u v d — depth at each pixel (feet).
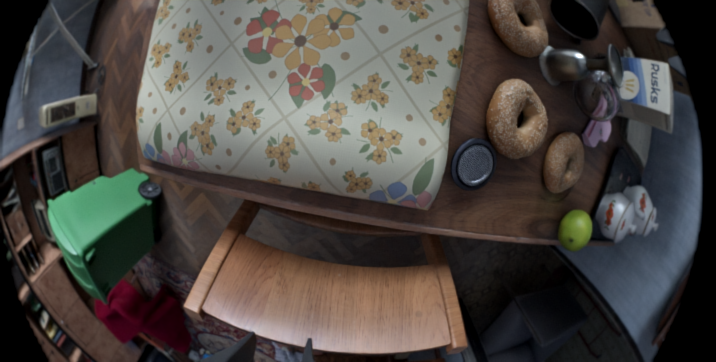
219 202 3.542
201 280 0.715
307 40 0.545
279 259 0.990
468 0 0.475
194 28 0.500
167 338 4.006
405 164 0.616
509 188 0.724
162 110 0.561
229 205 3.558
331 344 0.704
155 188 3.310
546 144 0.650
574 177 0.617
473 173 0.650
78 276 1.204
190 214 3.670
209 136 0.592
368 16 0.516
